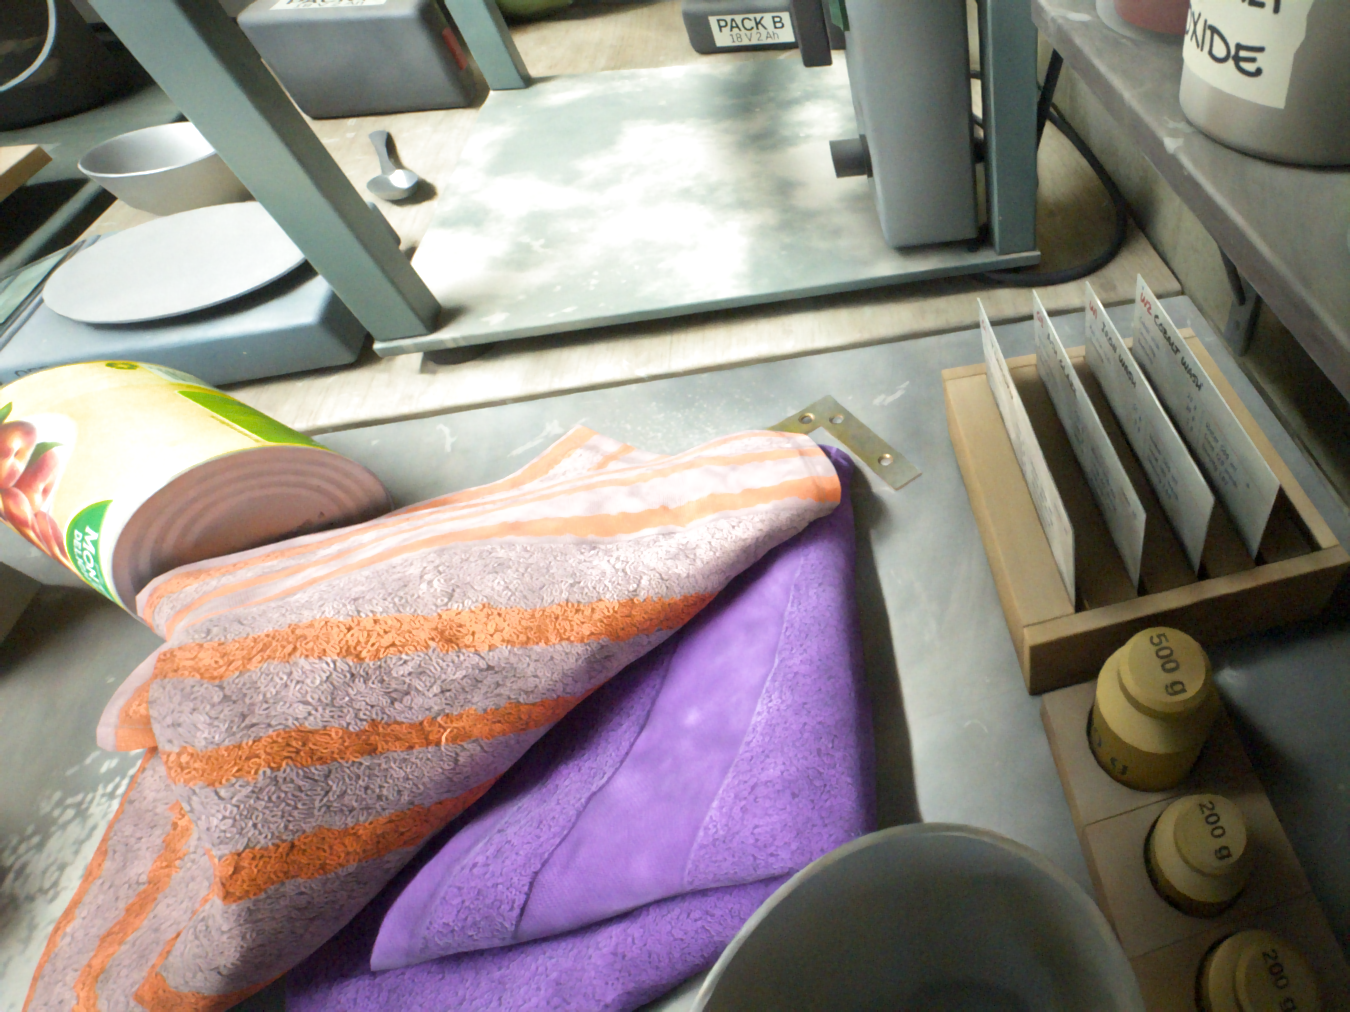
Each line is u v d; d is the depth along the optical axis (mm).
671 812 207
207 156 448
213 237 379
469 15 520
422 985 197
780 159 502
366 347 392
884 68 347
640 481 272
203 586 226
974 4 799
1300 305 166
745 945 128
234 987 177
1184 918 210
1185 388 296
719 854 202
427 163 525
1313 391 351
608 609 225
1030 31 347
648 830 204
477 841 200
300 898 177
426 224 473
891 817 246
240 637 177
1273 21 179
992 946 187
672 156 500
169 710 164
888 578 308
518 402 377
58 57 537
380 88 558
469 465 341
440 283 396
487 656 201
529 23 713
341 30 527
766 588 267
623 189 468
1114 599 259
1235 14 184
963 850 145
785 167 495
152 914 195
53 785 243
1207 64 199
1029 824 246
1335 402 336
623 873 197
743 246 430
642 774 219
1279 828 227
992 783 254
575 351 396
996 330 422
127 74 604
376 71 550
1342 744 268
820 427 365
